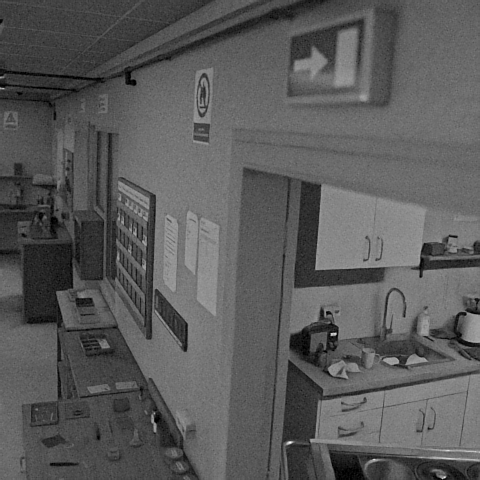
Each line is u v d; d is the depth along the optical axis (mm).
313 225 3163
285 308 1833
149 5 1966
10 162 9065
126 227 3215
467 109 856
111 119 3828
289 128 1408
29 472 2057
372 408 3165
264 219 1721
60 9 2121
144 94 2895
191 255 2167
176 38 2224
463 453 2271
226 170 1816
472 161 834
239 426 1813
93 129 4850
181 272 2299
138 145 3035
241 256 1711
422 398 3316
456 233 3958
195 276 2127
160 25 2352
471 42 845
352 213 3194
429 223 3838
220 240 1873
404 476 2198
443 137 906
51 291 6220
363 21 1012
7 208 8760
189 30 2045
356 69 1036
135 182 3113
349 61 1057
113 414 2535
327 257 3175
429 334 3899
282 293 1822
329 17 1225
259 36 1568
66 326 3523
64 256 6214
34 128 9127
